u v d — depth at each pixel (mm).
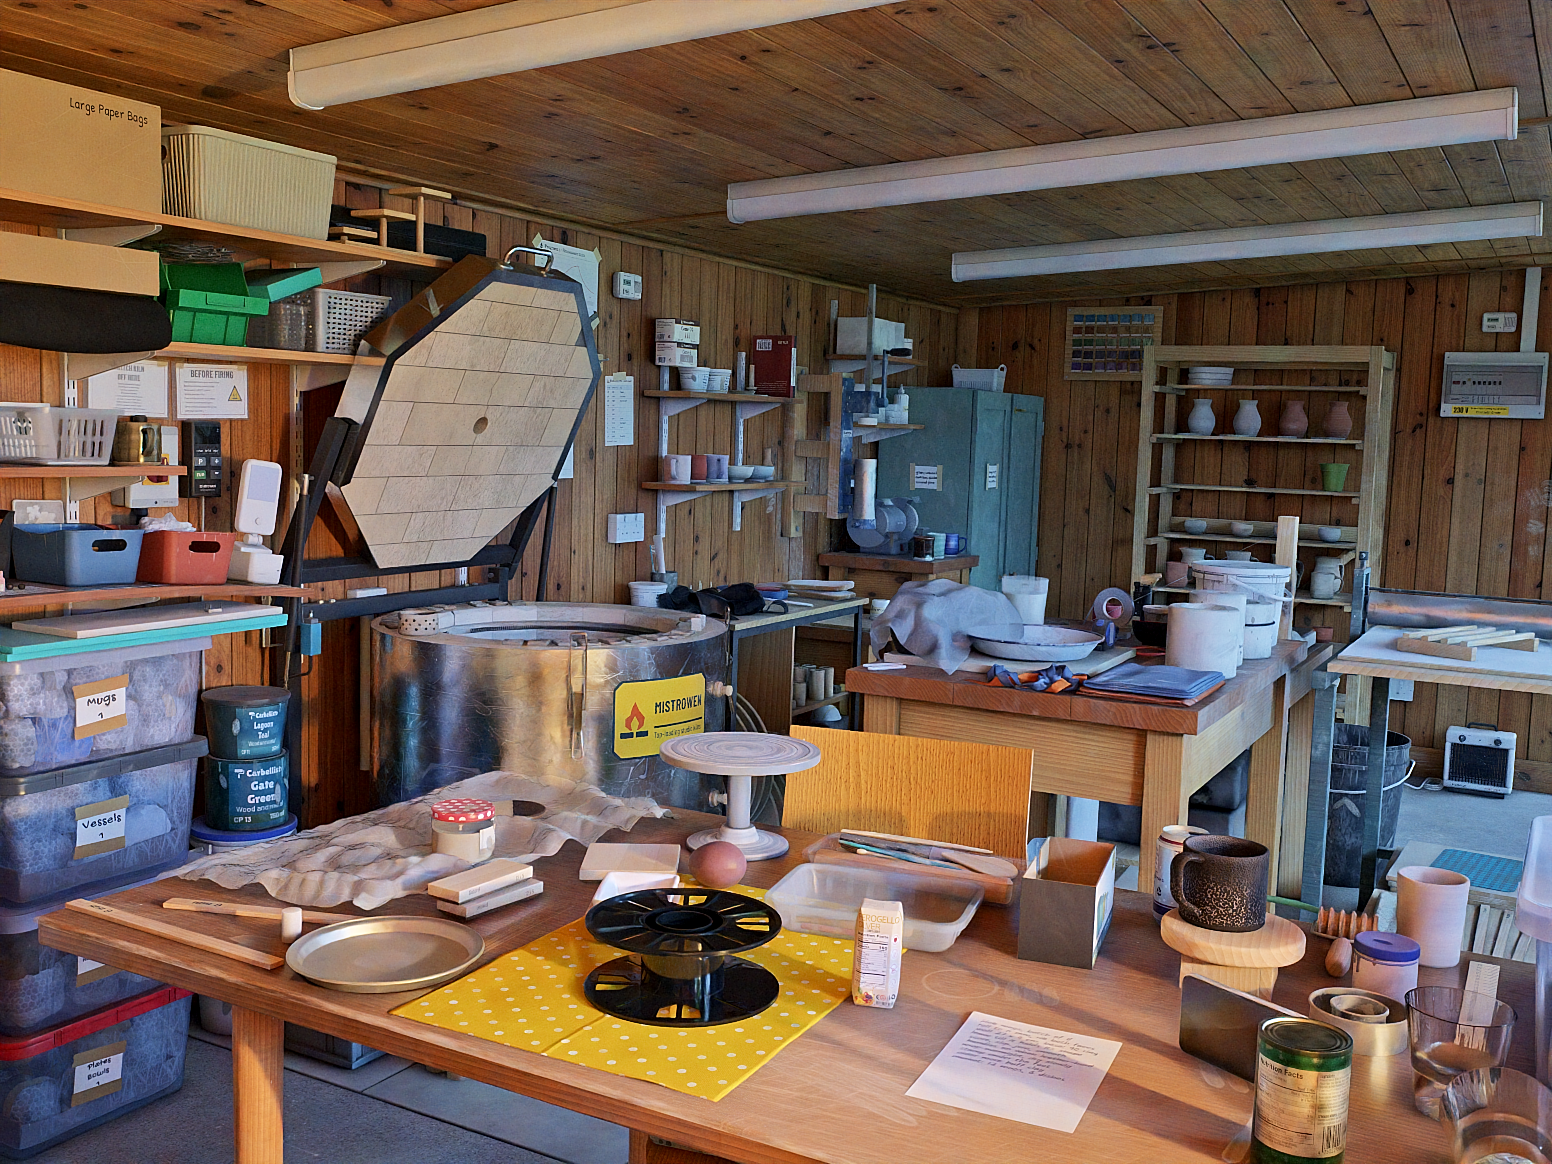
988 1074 1331
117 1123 2735
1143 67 2705
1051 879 1791
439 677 3078
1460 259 5410
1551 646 3447
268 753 3115
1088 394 6523
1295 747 4272
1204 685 2773
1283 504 6152
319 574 3369
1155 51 2600
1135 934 1721
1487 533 5785
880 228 4510
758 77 2733
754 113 3014
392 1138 2712
